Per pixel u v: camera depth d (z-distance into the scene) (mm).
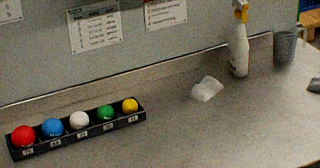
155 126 1734
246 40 1892
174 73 1983
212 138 1670
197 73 1985
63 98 1834
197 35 1957
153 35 1879
